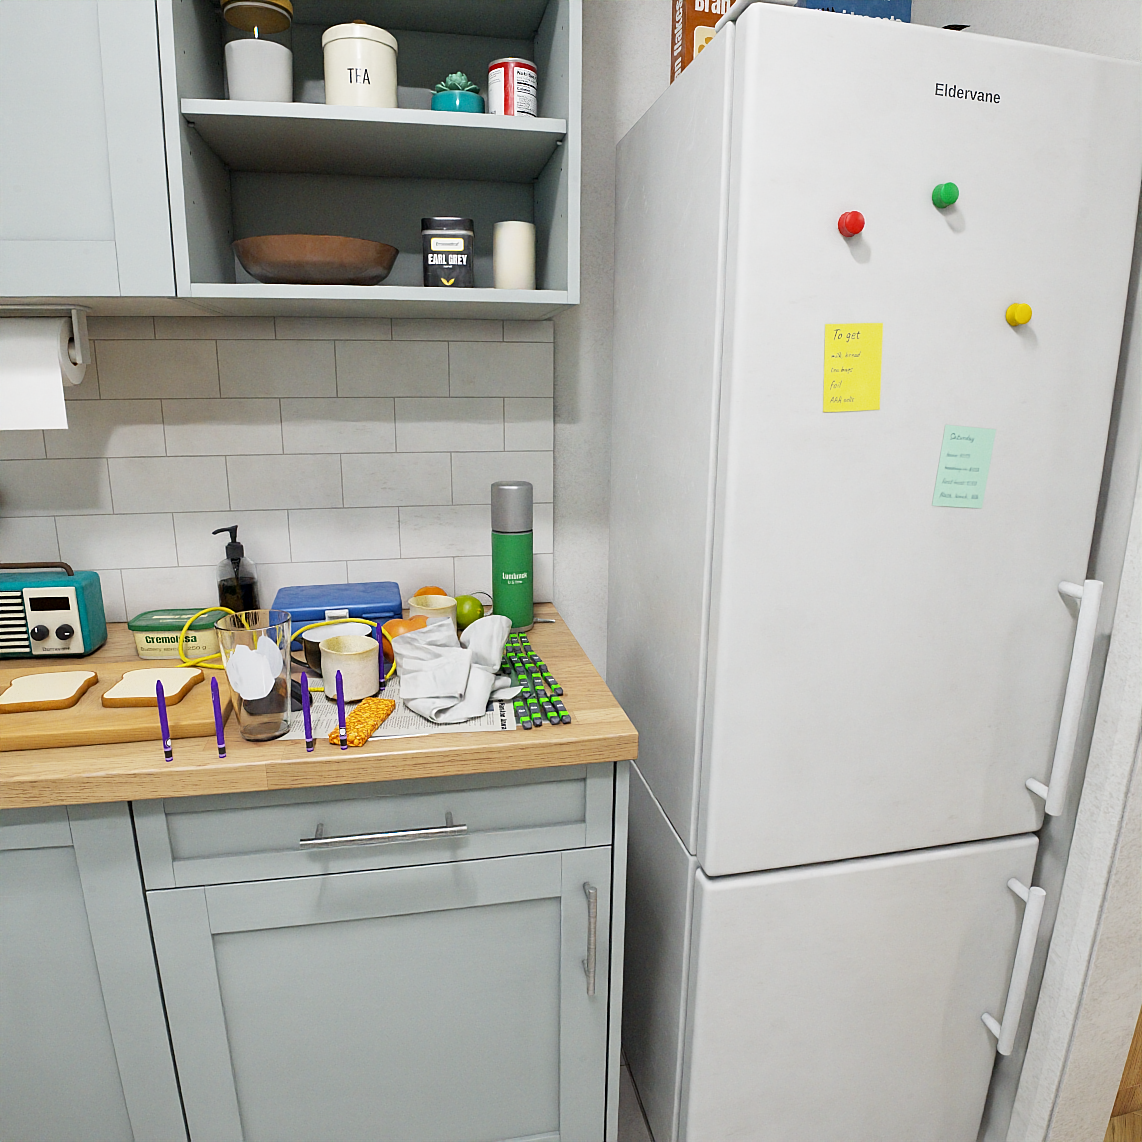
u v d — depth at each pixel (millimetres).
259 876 975
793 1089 1185
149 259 1009
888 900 1132
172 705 1000
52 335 1080
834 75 843
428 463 1460
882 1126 1248
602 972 1113
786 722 1024
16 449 1312
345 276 1139
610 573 1512
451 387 1436
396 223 1343
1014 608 1056
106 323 1296
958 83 873
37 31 928
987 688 1078
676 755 1164
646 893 1350
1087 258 957
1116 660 1050
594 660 1629
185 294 1028
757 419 919
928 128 878
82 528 1363
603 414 1513
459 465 1472
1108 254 961
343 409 1407
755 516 947
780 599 980
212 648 1245
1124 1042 1172
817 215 876
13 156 955
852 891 1114
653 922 1314
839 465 953
